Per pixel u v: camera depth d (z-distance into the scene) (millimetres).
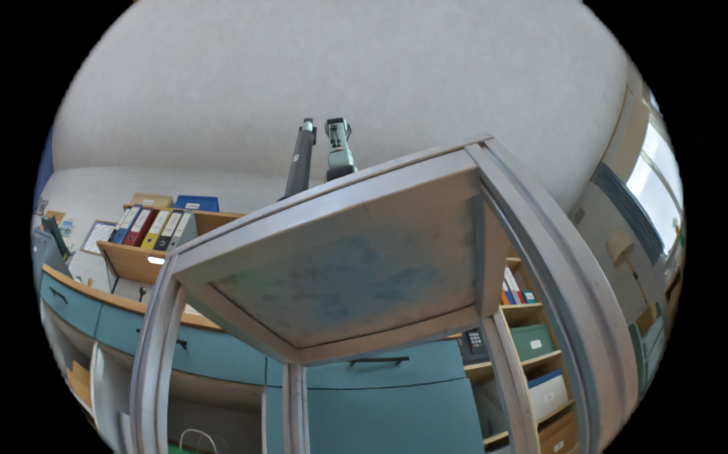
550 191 2633
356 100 1866
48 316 370
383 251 362
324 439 509
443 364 728
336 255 360
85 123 1342
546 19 1202
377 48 1578
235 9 1193
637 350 606
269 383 582
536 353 1119
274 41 1455
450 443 542
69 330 442
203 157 2025
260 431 892
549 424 862
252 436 862
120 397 491
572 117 1927
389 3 1314
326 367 654
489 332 447
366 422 564
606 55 1209
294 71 1648
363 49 1578
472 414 615
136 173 1852
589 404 90
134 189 1712
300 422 450
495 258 338
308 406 565
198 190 1897
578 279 136
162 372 227
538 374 1250
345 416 566
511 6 1207
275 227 279
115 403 438
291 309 448
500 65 1643
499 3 1212
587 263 133
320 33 1460
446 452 520
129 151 1786
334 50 1567
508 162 220
